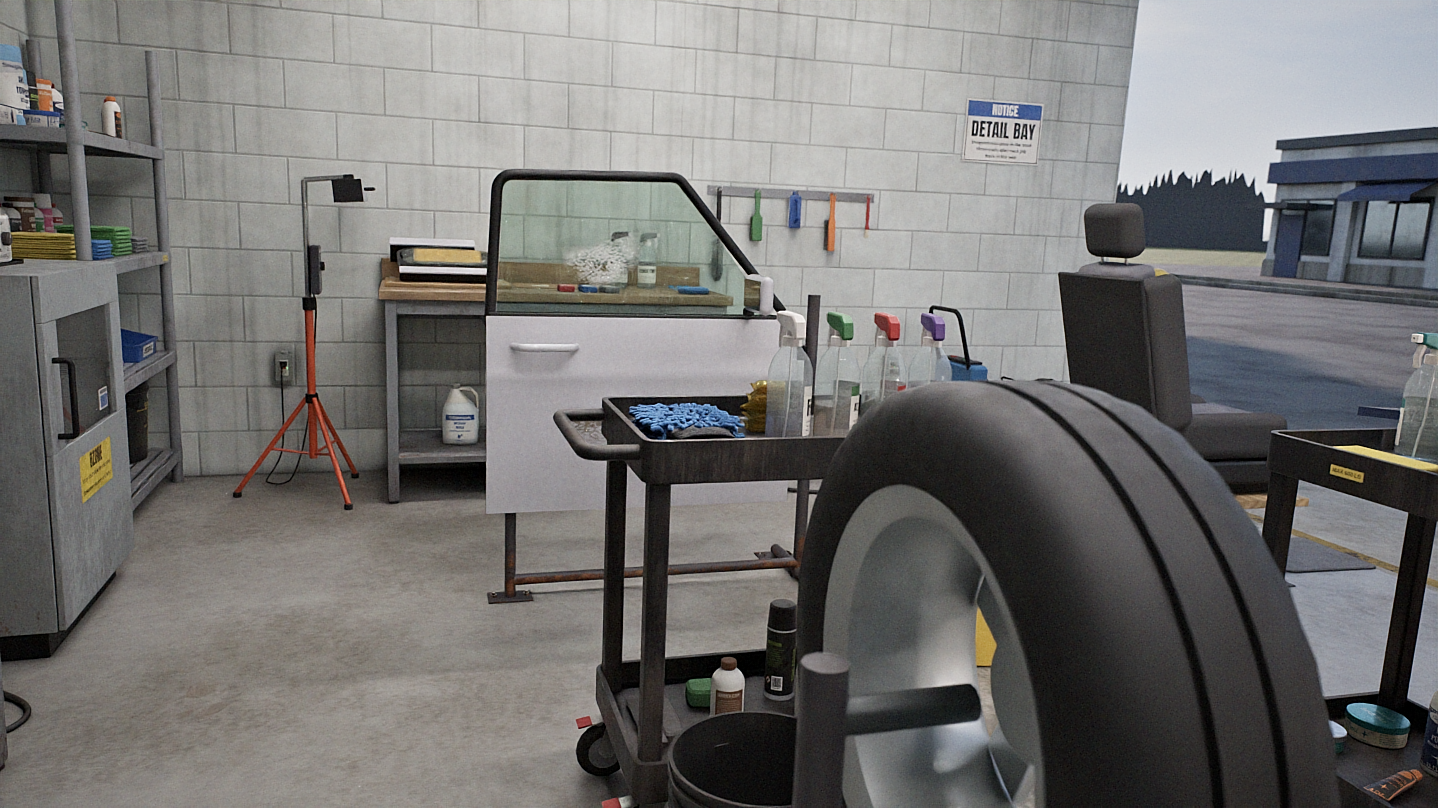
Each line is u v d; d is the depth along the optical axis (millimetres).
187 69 4287
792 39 4993
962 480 929
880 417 1094
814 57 5041
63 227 3740
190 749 2322
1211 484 880
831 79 5087
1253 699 773
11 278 2541
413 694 2616
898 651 1259
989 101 5348
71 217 4268
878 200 5279
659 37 4809
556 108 4735
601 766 2255
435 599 3253
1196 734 754
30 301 2562
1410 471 1801
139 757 2283
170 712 2484
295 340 4599
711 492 3367
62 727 2401
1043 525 830
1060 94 5464
